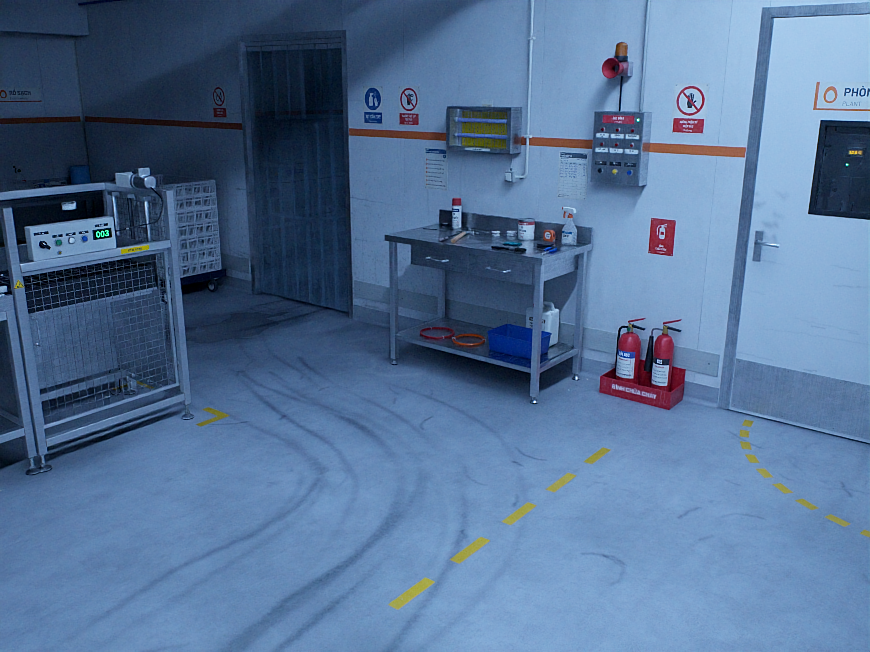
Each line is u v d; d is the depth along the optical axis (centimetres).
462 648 269.1
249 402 478.5
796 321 435.1
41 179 812.8
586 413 465.0
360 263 634.7
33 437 385.0
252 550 325.5
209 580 305.5
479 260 479.1
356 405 475.0
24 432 380.9
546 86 498.7
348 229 634.1
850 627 280.1
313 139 959.7
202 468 395.3
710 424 450.5
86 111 837.5
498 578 307.9
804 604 292.8
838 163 783.6
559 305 528.2
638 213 479.3
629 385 482.8
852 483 383.3
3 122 781.6
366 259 629.6
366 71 587.0
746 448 420.4
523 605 291.8
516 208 532.3
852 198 782.6
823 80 400.8
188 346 581.1
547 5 486.1
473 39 524.1
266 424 447.5
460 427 445.0
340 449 417.1
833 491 375.6
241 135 690.5
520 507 360.3
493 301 561.2
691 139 449.7
